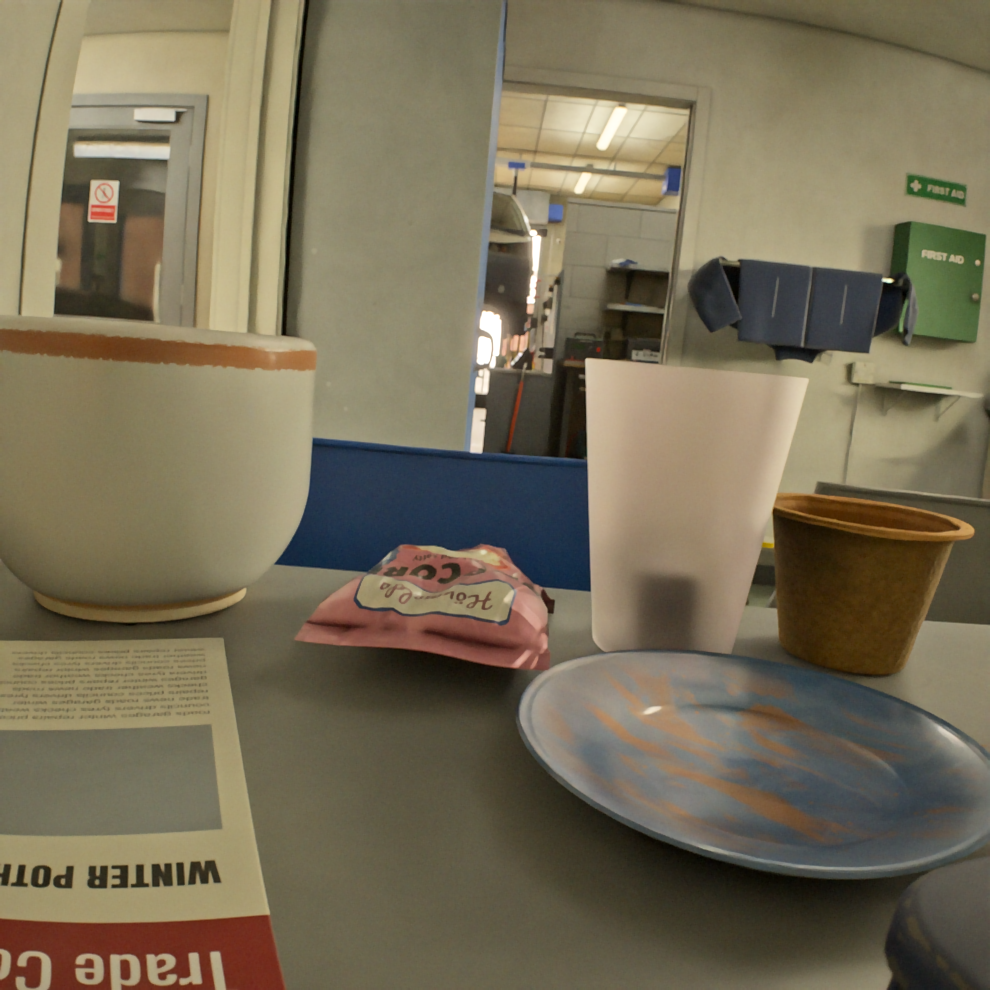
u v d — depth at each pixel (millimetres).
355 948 236
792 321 3276
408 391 1755
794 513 493
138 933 221
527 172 14152
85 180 4320
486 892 268
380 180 1692
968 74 3451
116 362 416
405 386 1753
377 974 226
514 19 3429
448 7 1642
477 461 836
